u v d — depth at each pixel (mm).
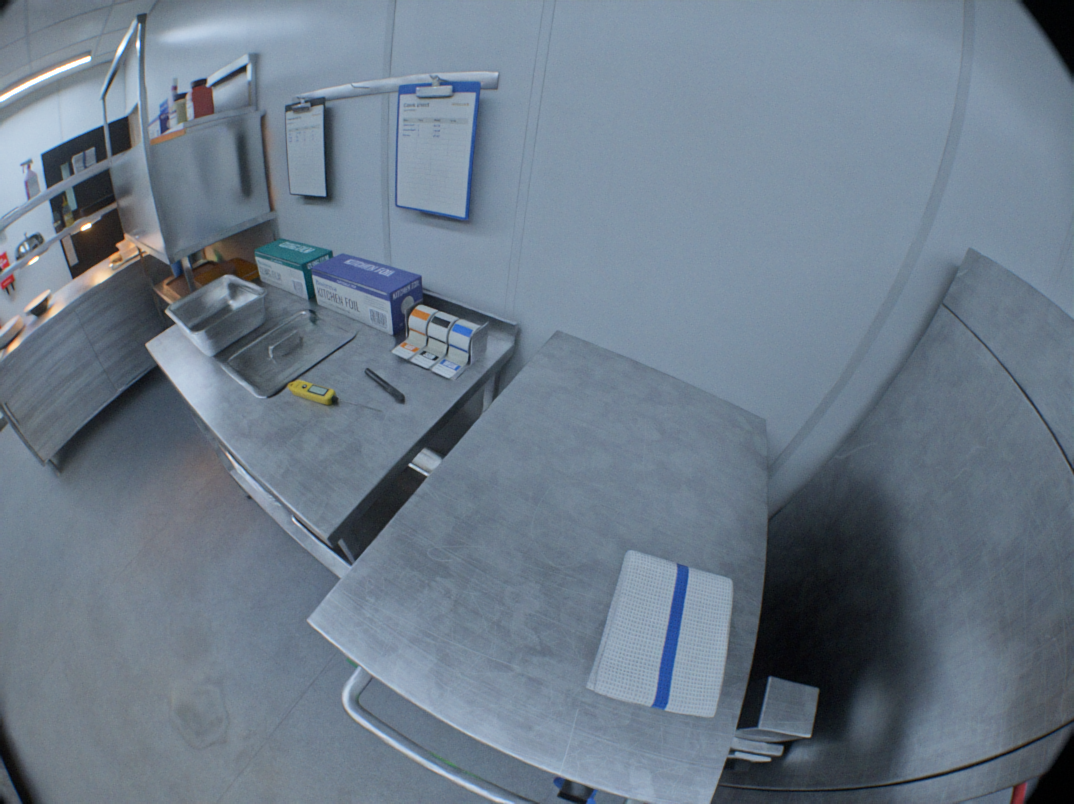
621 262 713
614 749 268
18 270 930
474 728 280
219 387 705
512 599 394
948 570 210
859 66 239
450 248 889
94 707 435
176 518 1237
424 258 946
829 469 635
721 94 418
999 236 206
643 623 366
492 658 340
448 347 892
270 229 1196
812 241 487
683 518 496
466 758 838
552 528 470
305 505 543
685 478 552
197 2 524
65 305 953
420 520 456
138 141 1567
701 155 507
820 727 274
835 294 512
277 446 618
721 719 283
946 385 315
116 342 1391
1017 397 154
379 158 805
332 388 750
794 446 731
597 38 441
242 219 998
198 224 845
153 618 875
